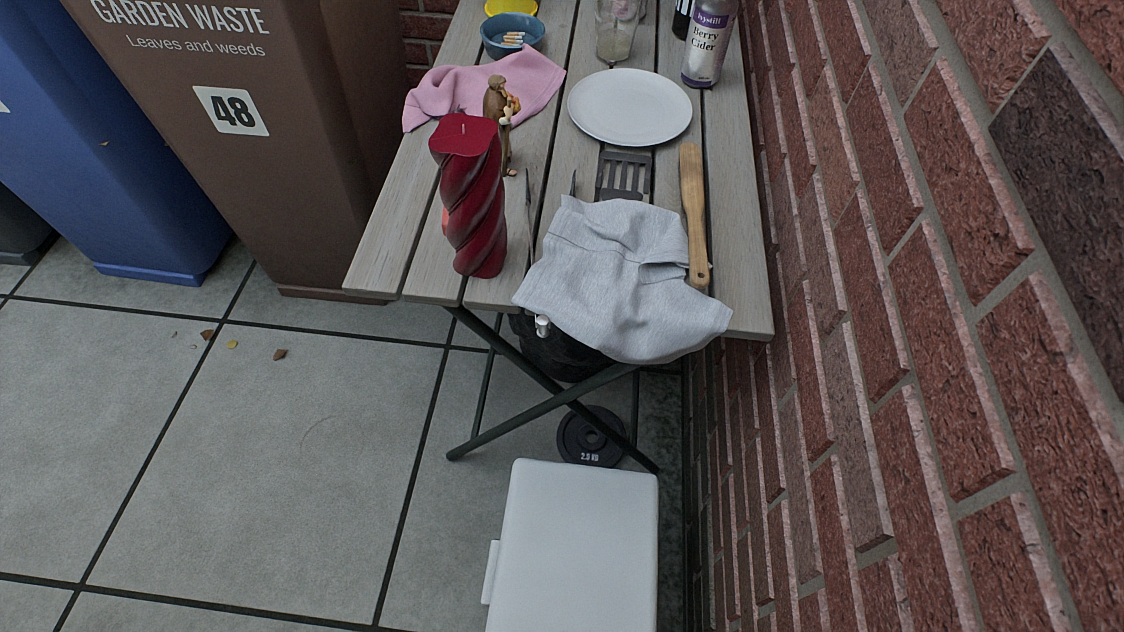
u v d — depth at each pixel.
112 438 1.370
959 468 0.400
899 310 0.498
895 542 0.477
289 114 1.076
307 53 0.967
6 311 1.572
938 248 0.459
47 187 1.353
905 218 0.504
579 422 1.397
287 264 1.496
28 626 1.146
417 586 1.195
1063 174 0.334
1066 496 0.311
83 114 1.152
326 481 1.318
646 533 0.960
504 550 0.943
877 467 0.513
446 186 0.627
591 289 0.726
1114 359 0.290
